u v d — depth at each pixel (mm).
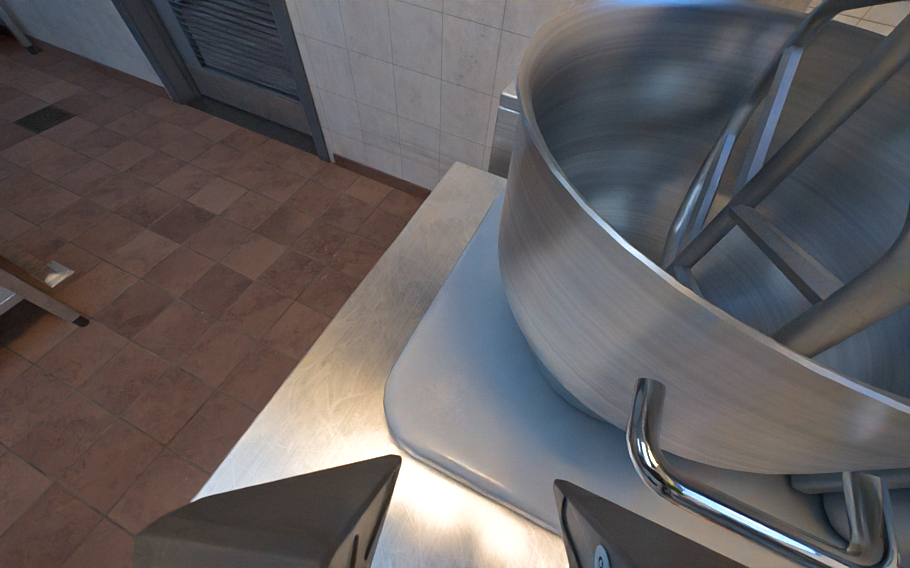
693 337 107
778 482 271
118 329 1285
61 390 1158
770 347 88
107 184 1669
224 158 1827
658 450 111
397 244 449
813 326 108
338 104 1555
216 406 1166
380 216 1685
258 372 1237
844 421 100
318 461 309
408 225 468
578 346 158
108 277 1399
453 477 286
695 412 133
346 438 320
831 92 233
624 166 317
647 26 229
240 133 1948
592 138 291
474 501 301
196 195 1672
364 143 1668
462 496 302
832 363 233
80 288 1363
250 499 60
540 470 263
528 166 149
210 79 1963
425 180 1680
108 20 1788
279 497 63
